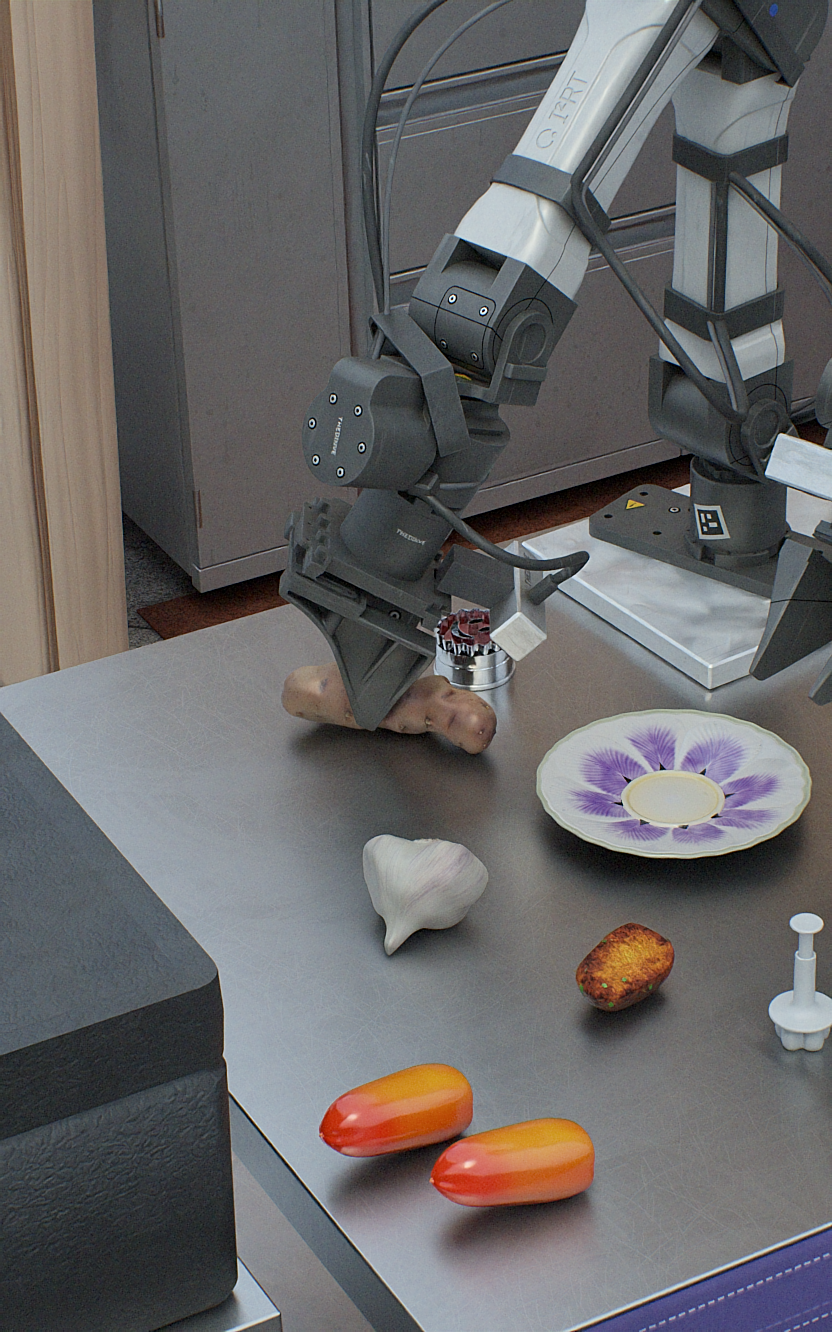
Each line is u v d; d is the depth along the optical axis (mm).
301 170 3609
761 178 1925
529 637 1868
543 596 1883
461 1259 1531
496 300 1796
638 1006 1699
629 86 1783
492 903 1786
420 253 3738
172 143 3514
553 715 1958
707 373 1973
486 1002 1707
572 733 1901
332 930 1769
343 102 3622
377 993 1717
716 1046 1667
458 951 1748
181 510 3783
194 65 3485
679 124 1919
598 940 1752
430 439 1800
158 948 1436
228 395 3696
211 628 2064
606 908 1778
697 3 1783
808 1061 1654
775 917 1766
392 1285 1516
